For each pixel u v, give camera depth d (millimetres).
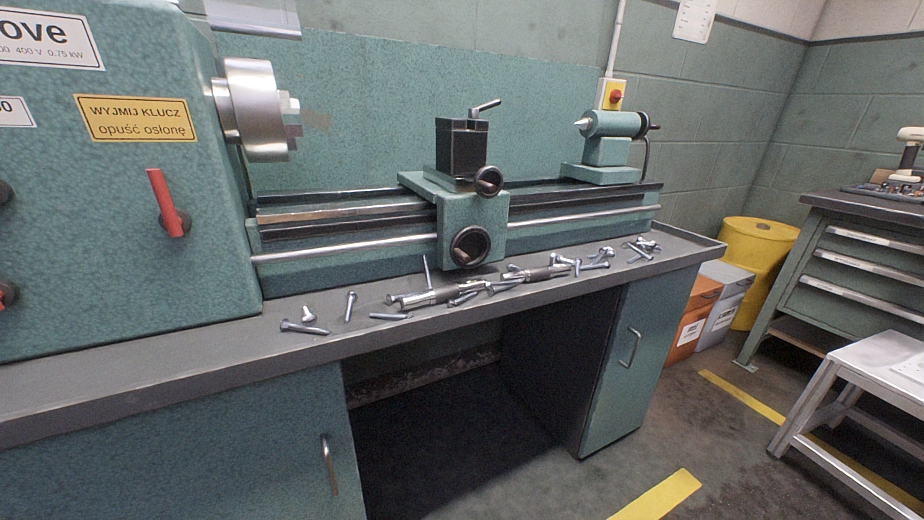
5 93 366
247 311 575
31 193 405
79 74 385
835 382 1674
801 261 1469
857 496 1164
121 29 386
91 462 454
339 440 642
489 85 1051
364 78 887
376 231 684
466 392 1497
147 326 516
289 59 800
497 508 1072
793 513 1103
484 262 754
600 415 1132
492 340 1617
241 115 520
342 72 860
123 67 398
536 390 1367
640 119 982
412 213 704
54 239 430
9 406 402
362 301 649
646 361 1128
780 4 1602
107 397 389
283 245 613
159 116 428
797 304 1507
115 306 487
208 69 537
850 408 1335
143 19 390
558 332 1180
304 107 852
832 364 1083
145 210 460
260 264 585
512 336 1453
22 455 414
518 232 860
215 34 726
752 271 1895
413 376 1473
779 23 1654
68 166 410
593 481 1166
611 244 998
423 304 632
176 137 444
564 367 1186
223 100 528
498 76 1052
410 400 1442
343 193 752
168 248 489
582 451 1189
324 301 643
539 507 1081
